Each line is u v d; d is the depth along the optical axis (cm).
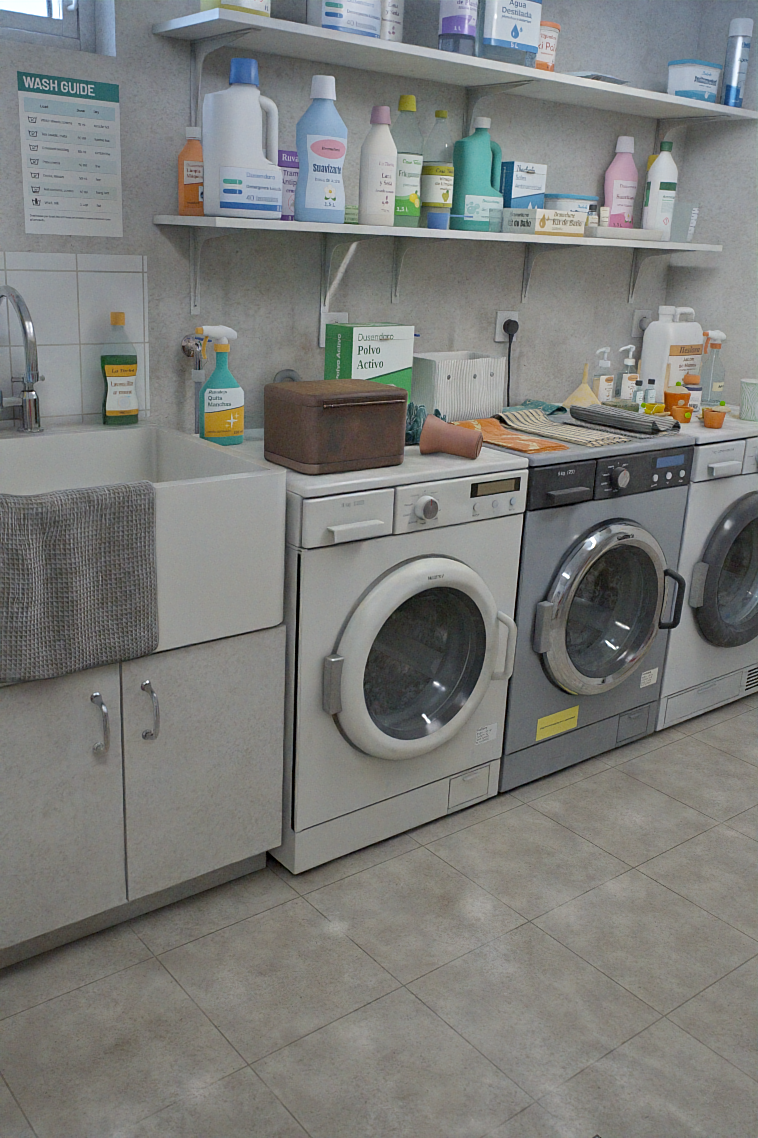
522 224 268.5
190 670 192.2
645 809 255.7
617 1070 174.3
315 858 222.8
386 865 227.9
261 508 191.1
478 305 291.7
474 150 263.6
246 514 189.4
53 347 220.3
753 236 314.1
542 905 216.8
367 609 208.6
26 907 183.9
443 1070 172.6
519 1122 163.1
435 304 282.0
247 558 192.1
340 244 258.1
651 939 207.8
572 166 299.9
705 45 316.7
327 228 222.7
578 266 312.3
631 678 278.6
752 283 316.6
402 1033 180.1
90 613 174.6
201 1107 163.0
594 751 277.3
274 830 215.8
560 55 286.0
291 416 204.2
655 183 298.0
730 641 296.4
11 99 202.5
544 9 278.3
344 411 203.6
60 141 210.2
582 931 209.2
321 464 203.9
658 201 298.8
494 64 238.7
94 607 175.1
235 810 207.9
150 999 185.1
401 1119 162.6
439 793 242.4
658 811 255.1
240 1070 170.5
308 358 261.1
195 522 183.2
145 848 196.6
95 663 177.7
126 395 226.9
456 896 218.3
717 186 320.8
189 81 223.5
